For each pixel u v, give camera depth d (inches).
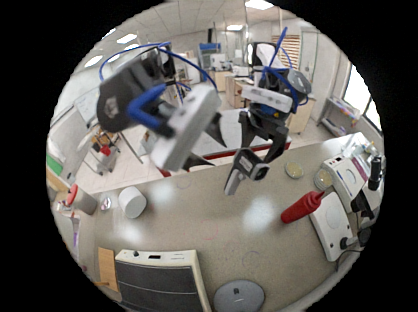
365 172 11.28
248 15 59.78
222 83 135.63
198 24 94.09
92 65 66.14
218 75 125.48
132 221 14.46
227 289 7.92
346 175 12.70
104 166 61.73
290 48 76.03
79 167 84.49
